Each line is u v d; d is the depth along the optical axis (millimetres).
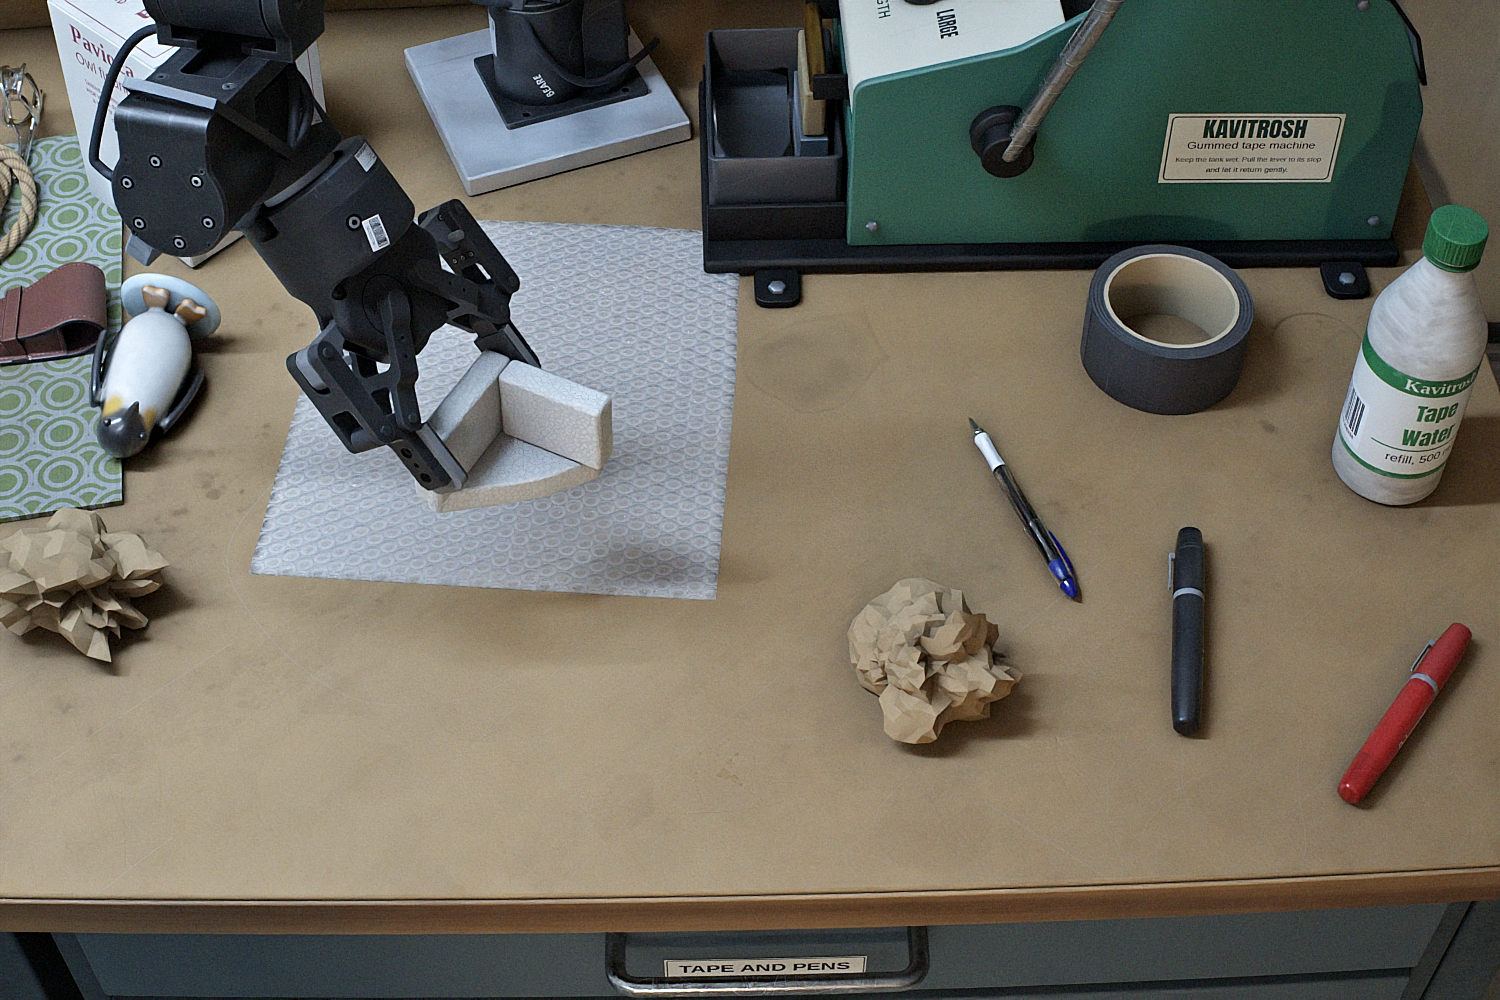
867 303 1326
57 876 1075
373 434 1022
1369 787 1062
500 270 1104
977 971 1173
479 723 1129
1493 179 1697
